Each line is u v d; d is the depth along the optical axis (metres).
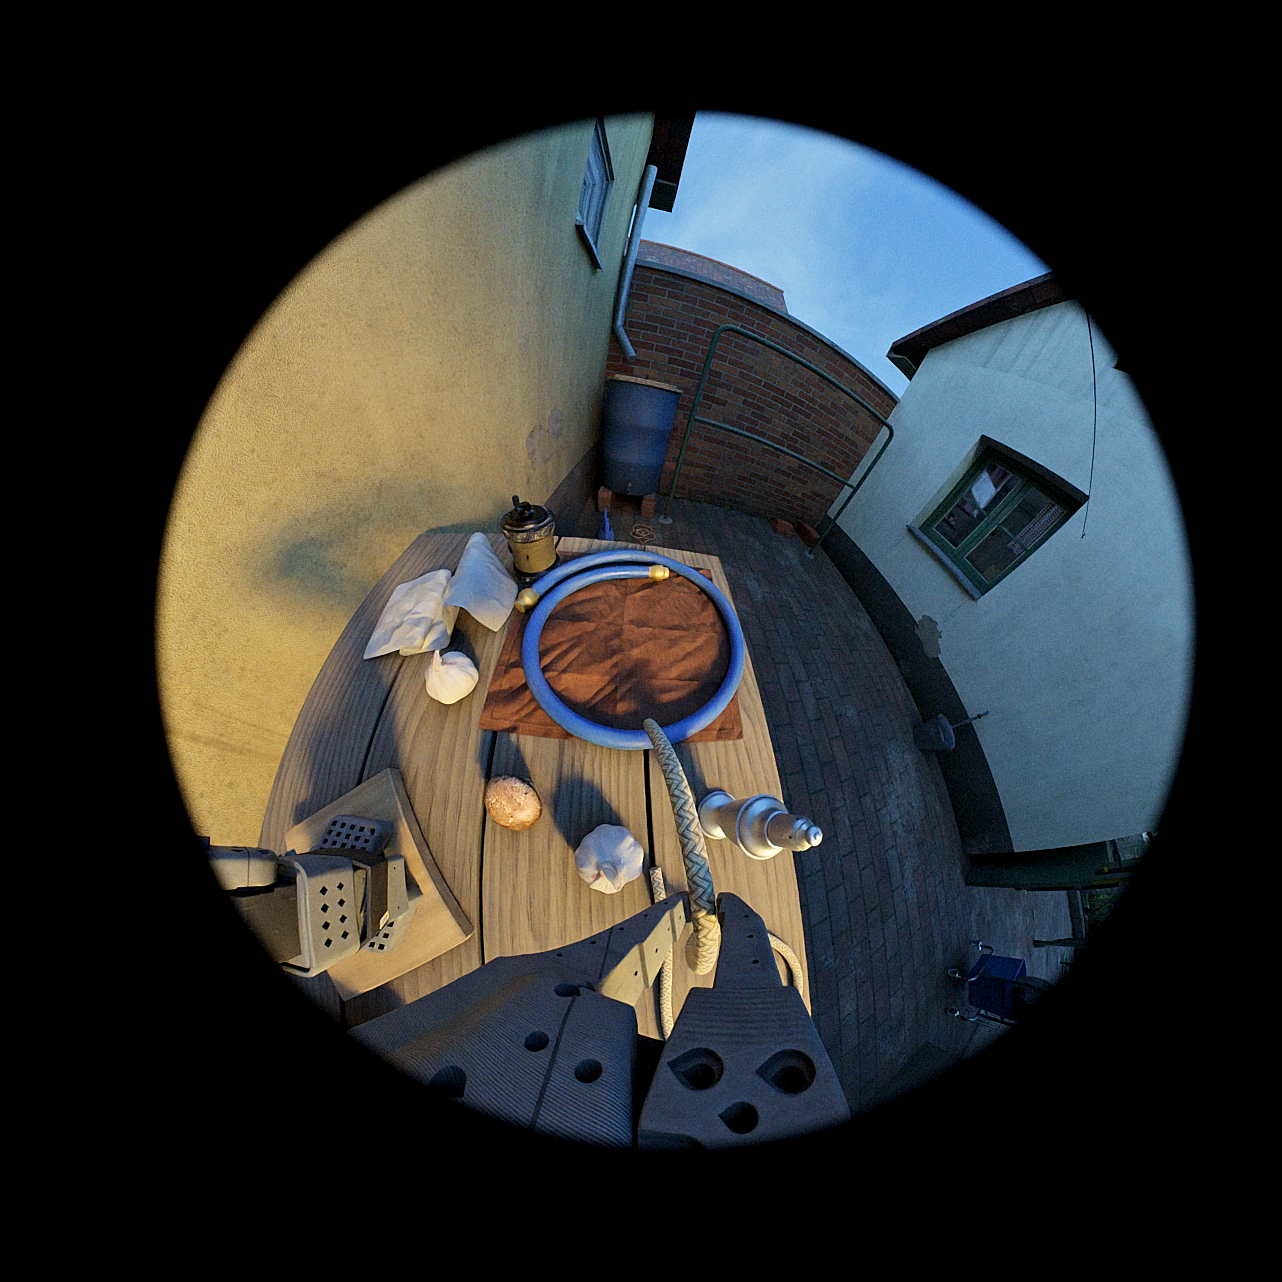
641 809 0.169
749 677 0.278
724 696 0.234
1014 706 0.741
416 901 0.059
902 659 1.713
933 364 0.872
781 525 2.585
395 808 0.093
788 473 2.256
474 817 0.125
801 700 1.262
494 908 0.089
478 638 0.215
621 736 0.186
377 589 0.199
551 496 1.023
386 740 0.126
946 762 1.141
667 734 0.197
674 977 0.084
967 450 0.923
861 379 1.295
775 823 0.101
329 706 0.109
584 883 0.122
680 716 0.228
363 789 0.087
